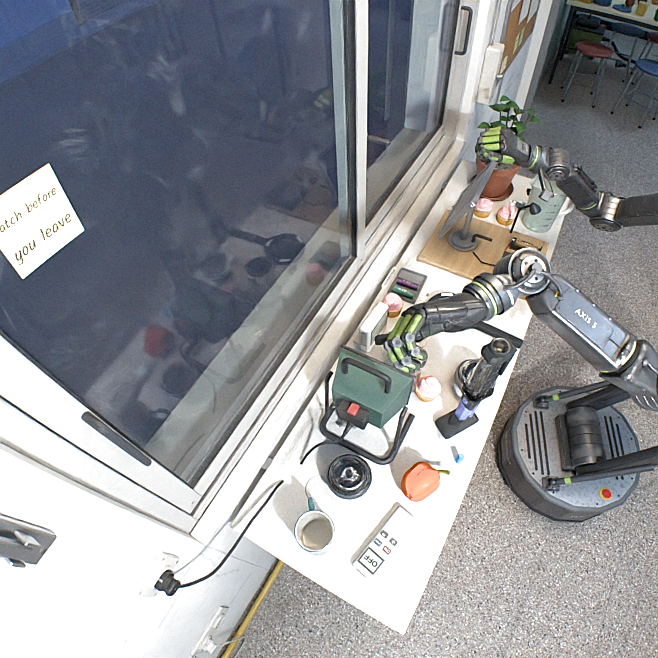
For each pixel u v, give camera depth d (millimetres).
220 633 1280
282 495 936
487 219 1393
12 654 442
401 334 568
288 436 1015
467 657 1376
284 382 1002
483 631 1420
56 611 498
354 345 1148
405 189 1374
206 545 850
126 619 681
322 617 1489
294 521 903
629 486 1433
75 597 527
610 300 2206
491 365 725
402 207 1341
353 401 816
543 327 2139
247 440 937
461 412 922
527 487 1524
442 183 1532
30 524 412
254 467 926
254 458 937
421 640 1422
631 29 3347
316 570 844
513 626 1419
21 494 389
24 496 393
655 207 975
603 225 1145
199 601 981
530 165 998
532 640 1385
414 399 1047
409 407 1036
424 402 1041
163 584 691
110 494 569
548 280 575
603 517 1601
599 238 2471
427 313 552
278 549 872
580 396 1650
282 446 1002
